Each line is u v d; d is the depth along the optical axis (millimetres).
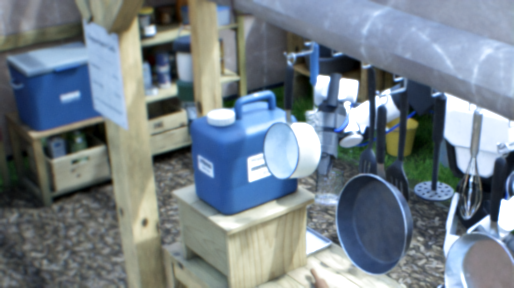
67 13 4565
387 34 1263
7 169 4600
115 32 2187
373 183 1940
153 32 4622
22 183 4661
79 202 4537
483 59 1147
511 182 2304
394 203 1902
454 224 2723
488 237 1701
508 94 1121
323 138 2335
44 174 4376
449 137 2481
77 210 4459
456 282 1781
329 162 2414
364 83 5167
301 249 2513
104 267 3988
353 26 1309
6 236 4185
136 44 2272
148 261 2614
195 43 2349
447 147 2555
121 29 2188
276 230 2404
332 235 4371
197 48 2350
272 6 1445
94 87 2376
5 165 4581
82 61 4272
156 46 4996
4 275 3878
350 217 2006
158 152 4937
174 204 4573
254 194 2343
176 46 2406
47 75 4165
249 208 2355
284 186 2414
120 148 2384
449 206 4722
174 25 4886
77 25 4586
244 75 5152
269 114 2344
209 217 2309
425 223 4534
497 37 1216
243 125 2267
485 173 2514
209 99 2446
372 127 2019
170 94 4829
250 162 2283
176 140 5008
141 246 2571
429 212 4648
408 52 1236
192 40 2356
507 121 2382
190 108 5050
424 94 2492
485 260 1734
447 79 1199
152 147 4905
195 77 2413
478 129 1750
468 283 1779
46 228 4276
